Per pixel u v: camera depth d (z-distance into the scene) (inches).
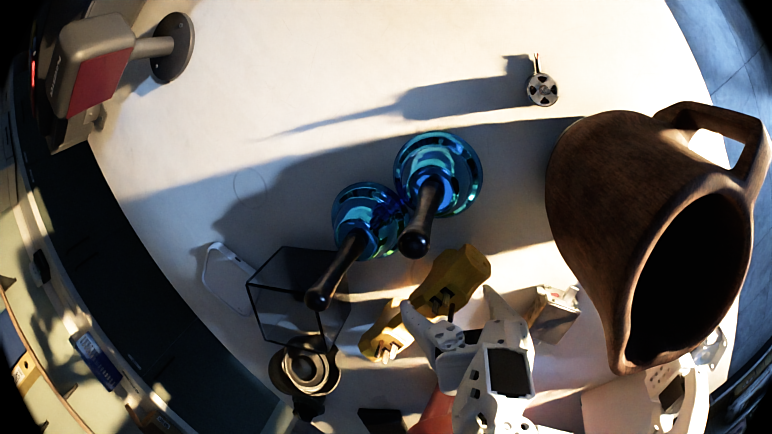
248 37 10.87
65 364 33.41
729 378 49.00
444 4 9.13
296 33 10.51
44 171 33.65
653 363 4.68
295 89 11.41
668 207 3.79
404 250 6.97
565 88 9.31
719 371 11.67
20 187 29.74
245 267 15.00
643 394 11.19
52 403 24.65
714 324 4.13
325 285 8.54
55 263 31.45
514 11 8.69
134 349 39.55
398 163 11.25
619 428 10.62
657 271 7.07
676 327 5.03
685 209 6.66
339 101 11.27
